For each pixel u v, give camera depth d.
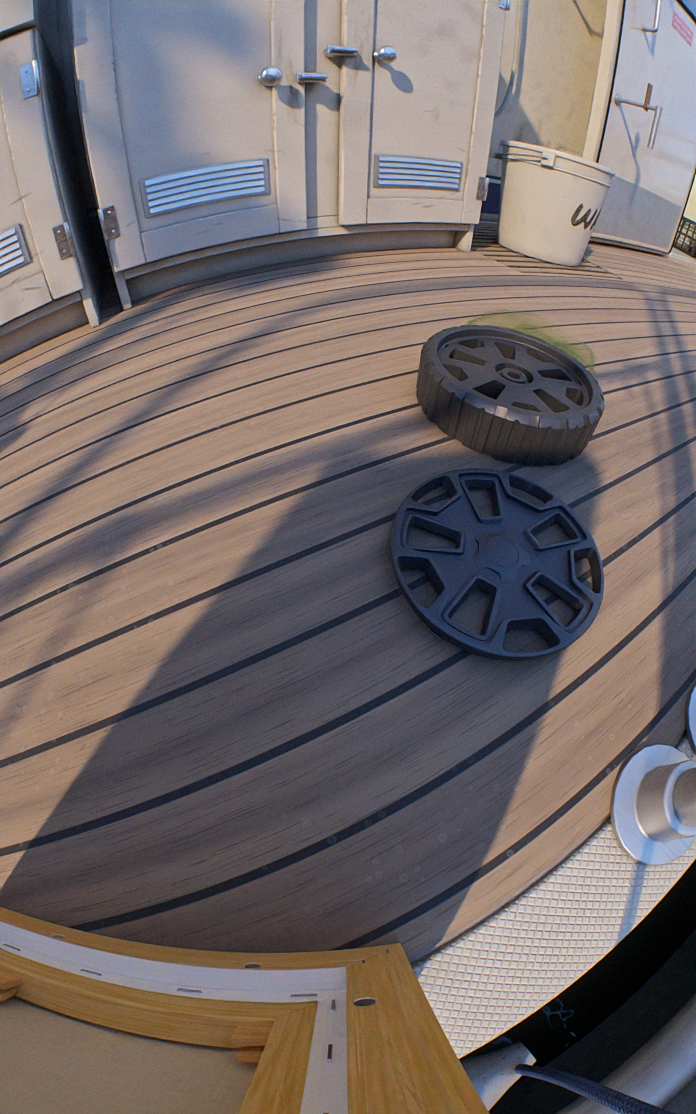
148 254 0.462
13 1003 0.063
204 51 0.251
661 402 0.407
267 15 0.230
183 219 0.450
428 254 0.683
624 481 0.316
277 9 0.223
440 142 0.490
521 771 0.188
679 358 0.508
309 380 0.379
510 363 0.348
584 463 0.325
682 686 0.210
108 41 0.178
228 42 0.251
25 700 0.195
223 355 0.412
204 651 0.223
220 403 0.357
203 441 0.326
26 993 0.070
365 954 0.129
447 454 0.321
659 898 0.138
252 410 0.350
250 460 0.312
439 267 0.629
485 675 0.219
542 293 0.593
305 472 0.305
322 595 0.246
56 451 0.324
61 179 0.312
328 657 0.224
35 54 0.138
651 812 0.153
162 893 0.146
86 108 0.246
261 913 0.146
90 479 0.301
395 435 0.333
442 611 0.231
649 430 0.367
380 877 0.159
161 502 0.286
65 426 0.346
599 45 0.499
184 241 0.474
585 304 0.589
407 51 0.329
